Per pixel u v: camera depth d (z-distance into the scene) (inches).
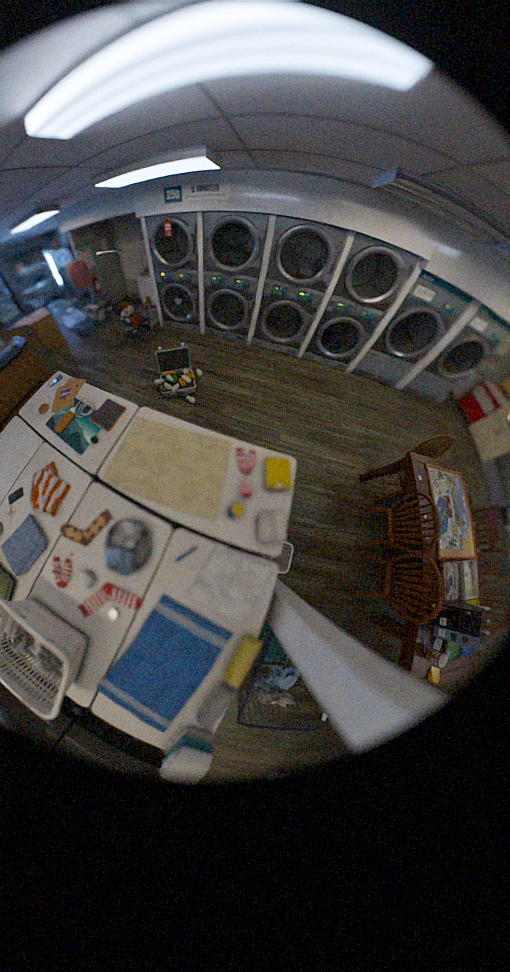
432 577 17.15
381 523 44.77
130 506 34.02
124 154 27.95
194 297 109.77
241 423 83.99
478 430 59.10
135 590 23.09
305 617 16.13
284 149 26.09
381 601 29.82
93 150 21.79
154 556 27.73
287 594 25.47
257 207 57.50
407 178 16.90
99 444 43.38
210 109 13.62
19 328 92.17
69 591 20.82
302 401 91.58
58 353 124.33
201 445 43.48
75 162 24.68
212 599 22.44
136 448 42.79
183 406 90.72
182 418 86.17
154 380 94.72
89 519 31.34
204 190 57.73
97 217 78.90
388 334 74.40
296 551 48.42
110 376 105.44
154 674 12.16
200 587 23.95
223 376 104.03
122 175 37.54
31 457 39.40
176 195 62.18
